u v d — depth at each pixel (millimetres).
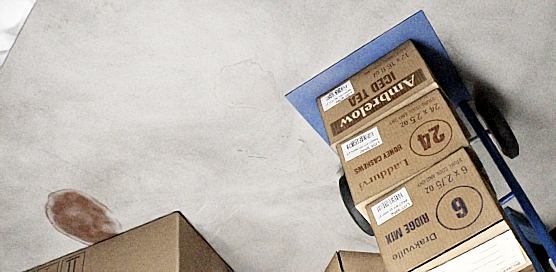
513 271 993
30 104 1278
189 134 1418
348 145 1219
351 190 1128
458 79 1422
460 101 1473
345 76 1364
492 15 1312
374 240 1837
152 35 1214
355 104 1287
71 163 1420
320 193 1640
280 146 1493
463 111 1446
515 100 1514
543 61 1434
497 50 1387
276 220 1691
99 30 1183
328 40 1295
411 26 1295
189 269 1488
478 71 1424
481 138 1351
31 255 1642
